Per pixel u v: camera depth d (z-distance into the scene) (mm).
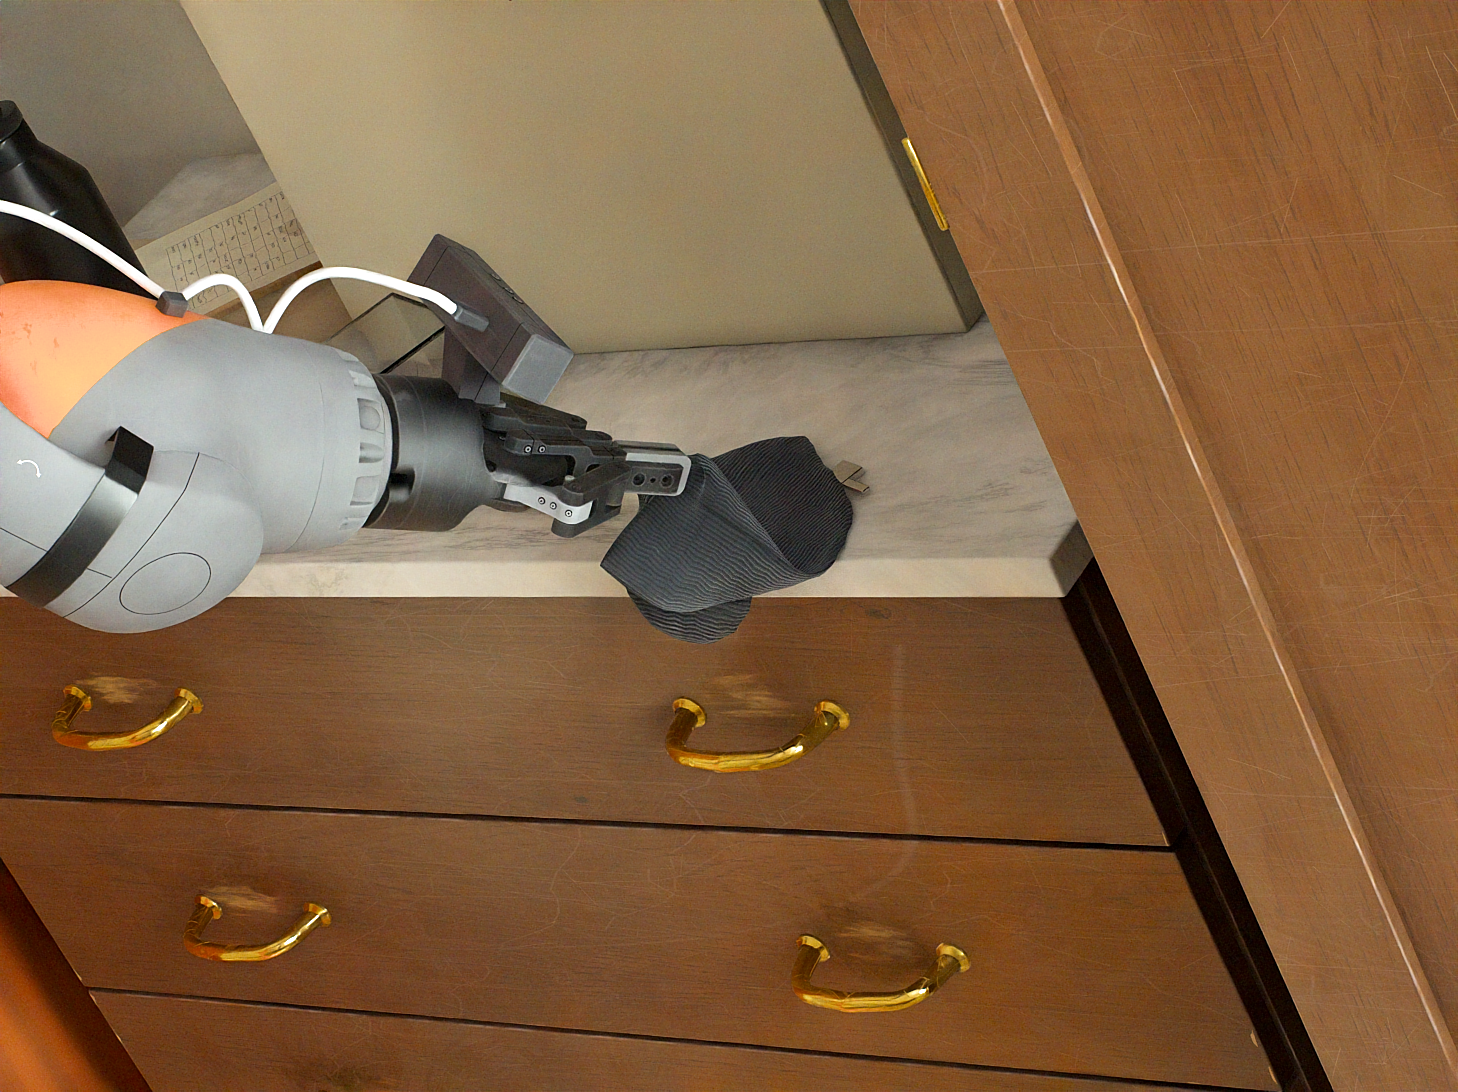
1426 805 1727
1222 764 1763
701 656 2124
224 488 1787
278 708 2357
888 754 2100
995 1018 2205
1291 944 1820
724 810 2204
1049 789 2053
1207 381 1627
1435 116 1481
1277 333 1590
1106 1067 2184
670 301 2235
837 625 2051
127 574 1778
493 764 2285
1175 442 1647
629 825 2262
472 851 2354
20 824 2594
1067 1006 2166
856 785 2131
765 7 2054
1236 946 2085
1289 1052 2128
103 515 1751
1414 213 1516
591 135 2179
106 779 2505
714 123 2127
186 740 2429
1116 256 1602
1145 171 1569
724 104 2114
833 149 2096
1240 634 1703
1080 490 1693
